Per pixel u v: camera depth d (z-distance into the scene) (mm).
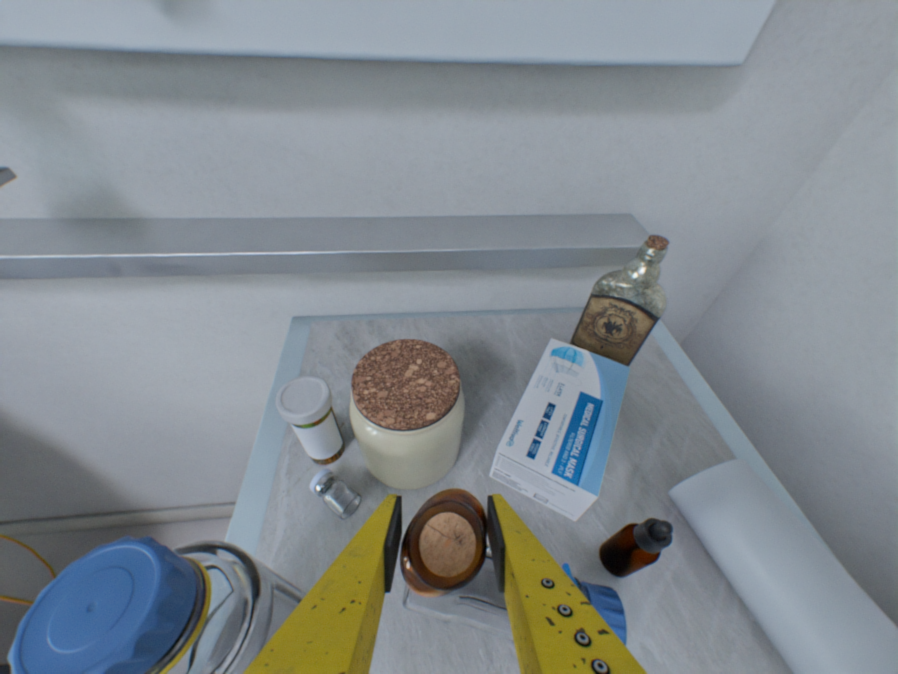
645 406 482
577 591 93
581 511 359
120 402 710
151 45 283
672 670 302
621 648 77
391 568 117
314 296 560
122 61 340
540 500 386
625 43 307
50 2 263
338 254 414
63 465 865
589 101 397
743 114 421
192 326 583
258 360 656
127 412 736
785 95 411
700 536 347
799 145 454
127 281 512
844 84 408
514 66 368
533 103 393
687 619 326
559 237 449
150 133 384
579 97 393
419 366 346
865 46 384
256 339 617
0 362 605
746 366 587
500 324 582
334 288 552
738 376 602
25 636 140
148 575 154
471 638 311
